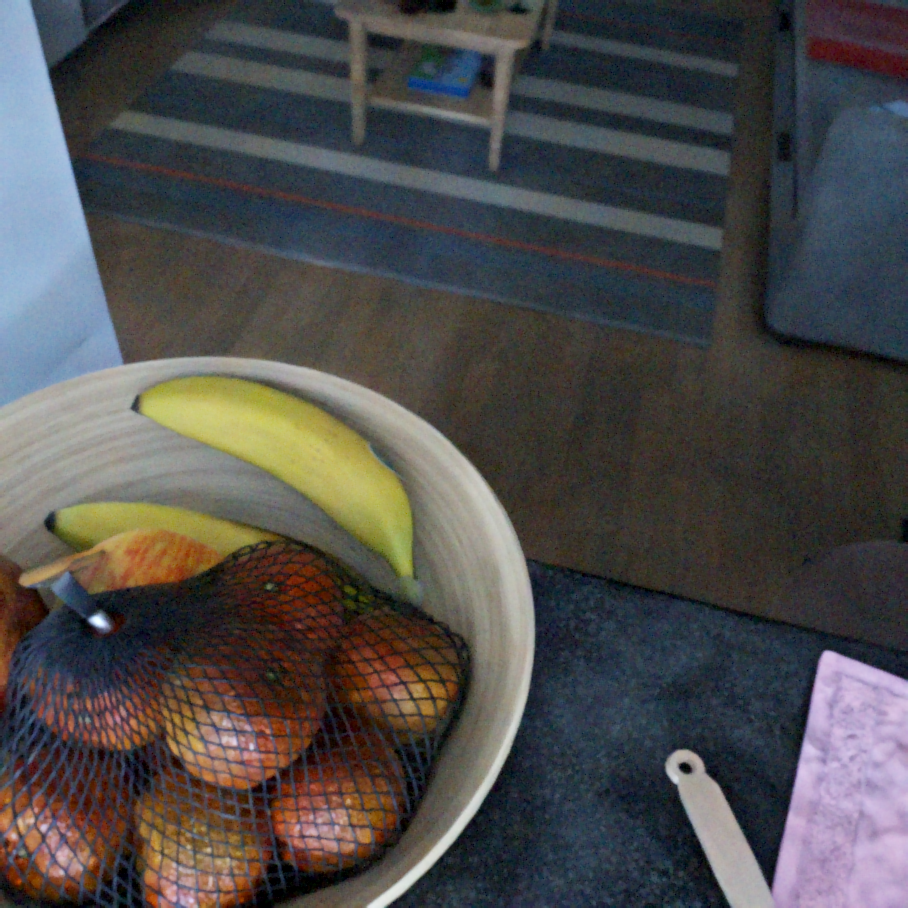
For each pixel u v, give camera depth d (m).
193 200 2.585
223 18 3.381
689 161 2.911
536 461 2.020
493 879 0.376
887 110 2.241
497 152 2.742
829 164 1.939
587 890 0.375
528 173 2.800
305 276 2.400
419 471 0.446
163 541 0.378
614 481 1.996
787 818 0.399
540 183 2.767
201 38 3.260
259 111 2.939
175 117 2.881
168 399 0.431
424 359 2.218
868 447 2.119
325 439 0.427
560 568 0.482
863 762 0.416
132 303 2.281
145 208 2.544
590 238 2.593
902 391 2.257
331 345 2.229
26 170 0.594
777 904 0.372
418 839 0.322
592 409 2.142
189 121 2.870
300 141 2.833
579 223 2.639
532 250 2.537
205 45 3.225
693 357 2.289
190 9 3.429
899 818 0.399
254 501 0.470
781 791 0.409
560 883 0.376
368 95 2.756
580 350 2.279
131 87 3.003
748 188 2.838
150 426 0.465
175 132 2.820
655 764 0.414
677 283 2.480
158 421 0.435
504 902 0.370
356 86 2.699
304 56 3.214
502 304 2.379
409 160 2.803
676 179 2.834
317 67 3.165
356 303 2.341
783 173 2.533
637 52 3.417
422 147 2.858
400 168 2.769
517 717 0.348
